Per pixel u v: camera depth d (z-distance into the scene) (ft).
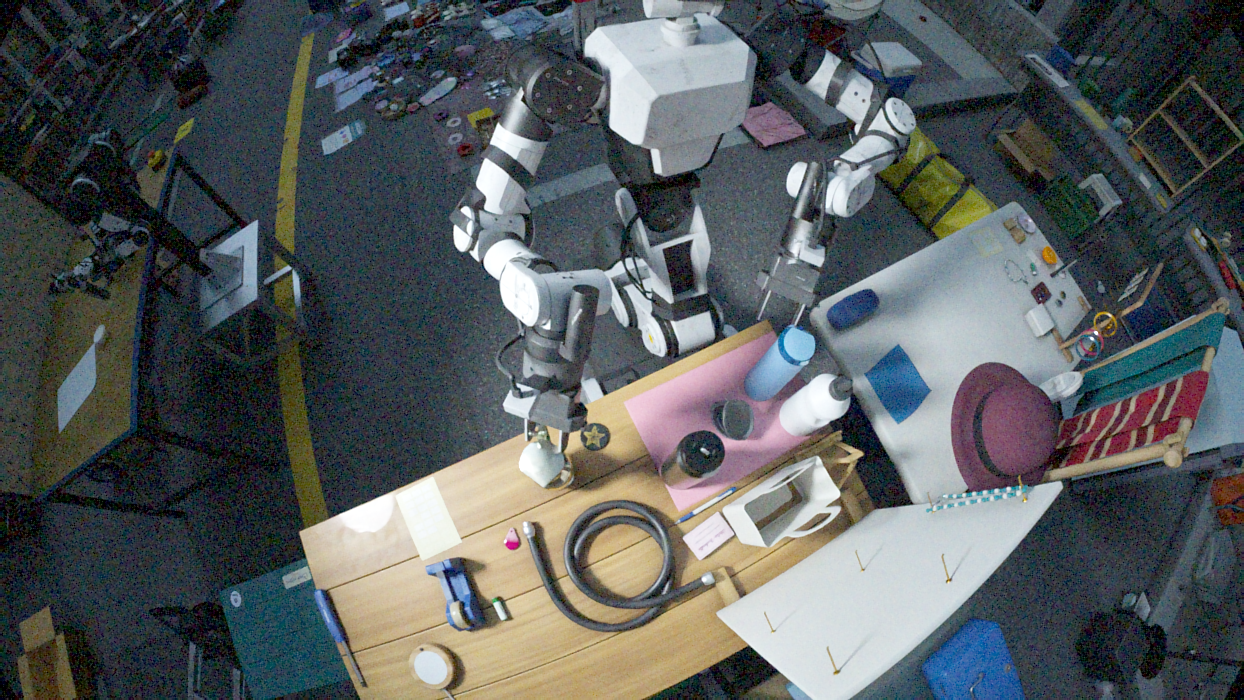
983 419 2.141
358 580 2.494
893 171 6.544
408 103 7.646
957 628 2.274
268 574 2.779
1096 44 5.552
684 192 2.943
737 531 2.605
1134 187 4.740
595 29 1.971
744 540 2.523
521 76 1.856
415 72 8.006
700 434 2.023
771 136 7.022
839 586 1.791
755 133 7.036
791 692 3.298
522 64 1.862
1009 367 2.362
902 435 2.895
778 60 2.061
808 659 1.290
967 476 2.109
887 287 3.358
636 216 3.068
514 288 1.864
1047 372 3.081
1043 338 3.215
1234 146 2.823
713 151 2.555
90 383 2.707
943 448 2.849
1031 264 3.516
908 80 6.720
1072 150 7.740
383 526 2.645
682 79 1.908
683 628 2.450
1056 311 3.338
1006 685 1.829
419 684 2.251
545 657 2.370
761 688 3.438
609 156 3.216
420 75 7.952
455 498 2.737
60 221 3.300
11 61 2.790
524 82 1.834
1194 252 3.976
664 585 2.524
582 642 2.414
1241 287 3.524
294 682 2.447
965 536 1.401
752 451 2.859
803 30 1.976
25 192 2.623
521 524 2.689
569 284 1.834
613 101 2.010
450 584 2.503
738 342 3.156
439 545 2.616
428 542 2.620
